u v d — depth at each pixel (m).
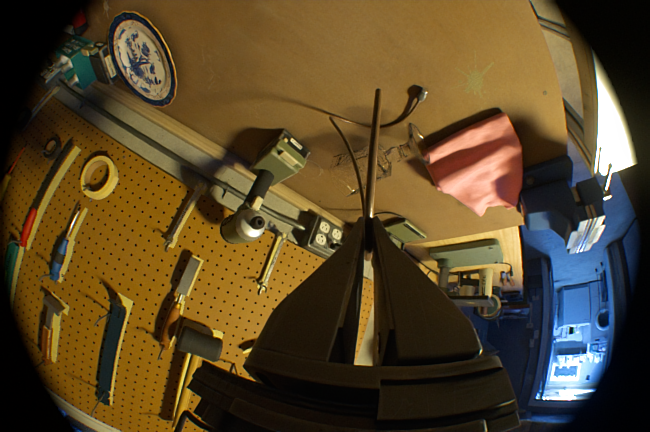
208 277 0.393
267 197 0.544
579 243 0.139
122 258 0.283
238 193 0.481
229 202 0.479
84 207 0.234
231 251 0.437
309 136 0.362
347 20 0.153
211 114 0.364
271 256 0.492
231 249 0.438
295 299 0.052
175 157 0.397
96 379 0.151
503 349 1.533
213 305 0.384
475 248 0.552
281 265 0.502
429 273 0.941
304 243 0.546
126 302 0.267
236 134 0.411
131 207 0.313
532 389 0.848
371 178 0.087
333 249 0.542
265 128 0.372
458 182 0.288
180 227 0.378
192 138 0.424
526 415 0.626
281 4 0.144
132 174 0.321
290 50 0.208
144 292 0.299
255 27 0.178
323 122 0.321
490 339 1.777
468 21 0.099
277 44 0.202
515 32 0.075
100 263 0.246
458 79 0.169
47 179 0.147
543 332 1.151
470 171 0.254
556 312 2.068
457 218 0.424
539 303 1.392
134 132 0.332
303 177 0.497
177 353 0.304
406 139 0.294
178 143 0.419
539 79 0.099
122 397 0.176
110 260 0.264
